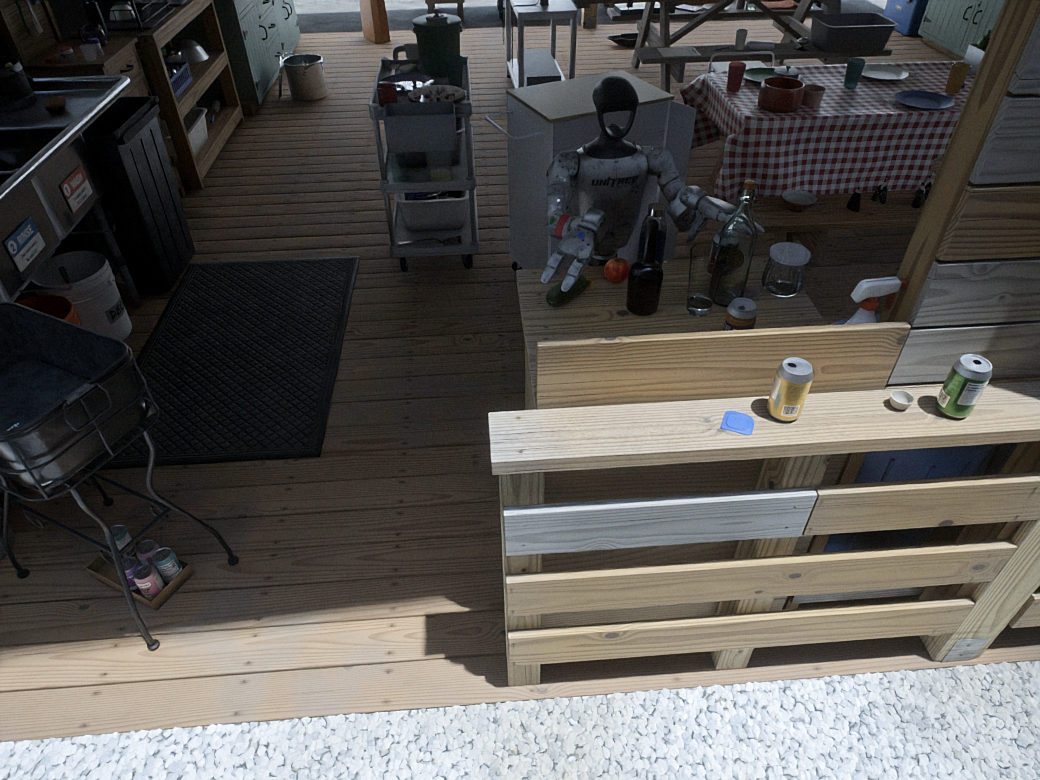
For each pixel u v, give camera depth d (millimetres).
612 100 1832
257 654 2045
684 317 1736
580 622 1995
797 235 3347
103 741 1864
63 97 3040
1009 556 1676
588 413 1414
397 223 3738
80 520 2426
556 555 1779
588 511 1446
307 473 2584
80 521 2423
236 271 3663
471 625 2109
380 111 3041
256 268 3684
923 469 1812
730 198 3377
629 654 1844
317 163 4725
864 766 1798
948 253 1272
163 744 1855
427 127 2962
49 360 1992
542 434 1370
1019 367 1472
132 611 1963
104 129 3366
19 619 2138
